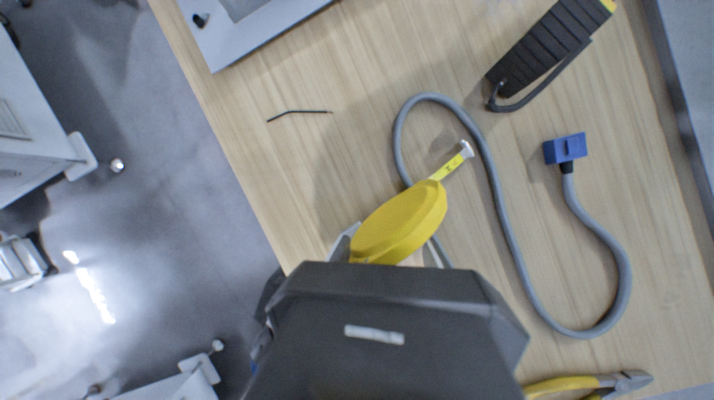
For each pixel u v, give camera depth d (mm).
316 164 234
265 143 236
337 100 221
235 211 1109
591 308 227
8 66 907
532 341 239
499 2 194
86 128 1124
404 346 64
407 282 87
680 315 219
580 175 208
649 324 223
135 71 1050
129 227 1191
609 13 135
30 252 1218
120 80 1065
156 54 1026
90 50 1057
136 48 1032
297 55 218
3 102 837
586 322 230
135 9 1004
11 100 872
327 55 215
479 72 204
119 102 1083
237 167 243
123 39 1031
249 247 1133
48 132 940
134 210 1171
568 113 201
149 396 1049
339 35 211
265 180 242
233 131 237
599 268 220
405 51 208
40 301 1341
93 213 1201
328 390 53
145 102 1069
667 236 209
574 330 232
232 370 1269
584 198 211
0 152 794
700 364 224
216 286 1191
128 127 1099
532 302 226
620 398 239
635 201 207
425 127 216
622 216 210
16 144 835
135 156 1120
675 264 212
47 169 977
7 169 881
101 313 1306
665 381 231
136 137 1103
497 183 209
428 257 139
